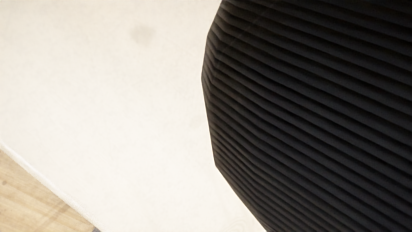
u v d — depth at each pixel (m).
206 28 0.131
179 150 0.132
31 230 0.378
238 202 0.148
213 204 0.142
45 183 0.111
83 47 0.111
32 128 0.106
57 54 0.107
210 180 0.140
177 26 0.125
